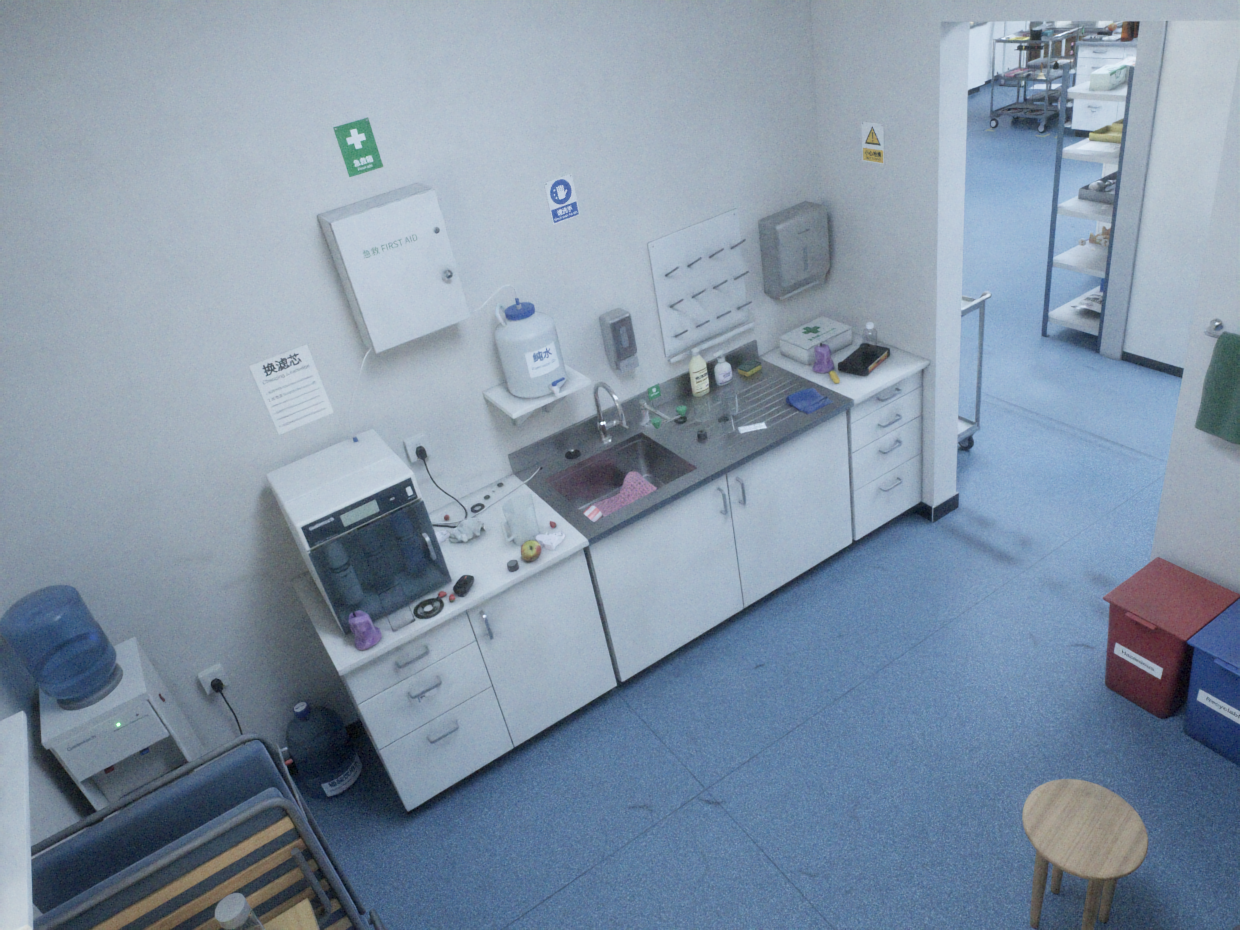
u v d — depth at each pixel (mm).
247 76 2656
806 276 3961
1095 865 2302
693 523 3511
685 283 3771
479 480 3617
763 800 3168
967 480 4493
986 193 7858
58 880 2101
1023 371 5267
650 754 3424
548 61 3119
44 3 2349
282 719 3549
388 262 2928
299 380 3075
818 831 3030
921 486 4248
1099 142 4981
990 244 6910
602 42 3197
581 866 3079
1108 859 2309
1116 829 2372
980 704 3345
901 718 3356
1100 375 5082
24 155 2447
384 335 3016
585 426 3773
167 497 2991
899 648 3646
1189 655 2990
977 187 8027
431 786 3303
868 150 3655
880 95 3491
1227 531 3010
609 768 3404
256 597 3295
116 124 2530
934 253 3589
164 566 3073
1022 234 6961
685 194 3624
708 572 3665
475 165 3121
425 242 2964
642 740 3488
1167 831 2815
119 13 2440
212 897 2112
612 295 3620
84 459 2813
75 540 2889
